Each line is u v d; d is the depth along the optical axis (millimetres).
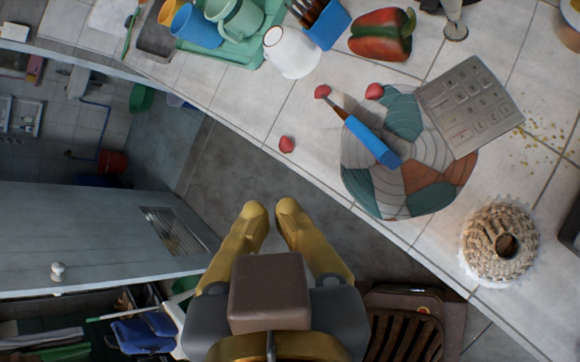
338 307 117
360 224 1165
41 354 1080
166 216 2000
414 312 808
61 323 1685
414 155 317
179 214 1769
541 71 206
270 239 1479
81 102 2228
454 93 269
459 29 252
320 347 95
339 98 387
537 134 219
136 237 1327
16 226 921
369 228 1138
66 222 1134
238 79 526
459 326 772
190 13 454
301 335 97
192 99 627
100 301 1989
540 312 211
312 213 1320
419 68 309
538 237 218
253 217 209
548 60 197
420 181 313
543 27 192
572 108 185
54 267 815
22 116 1878
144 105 2382
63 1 791
